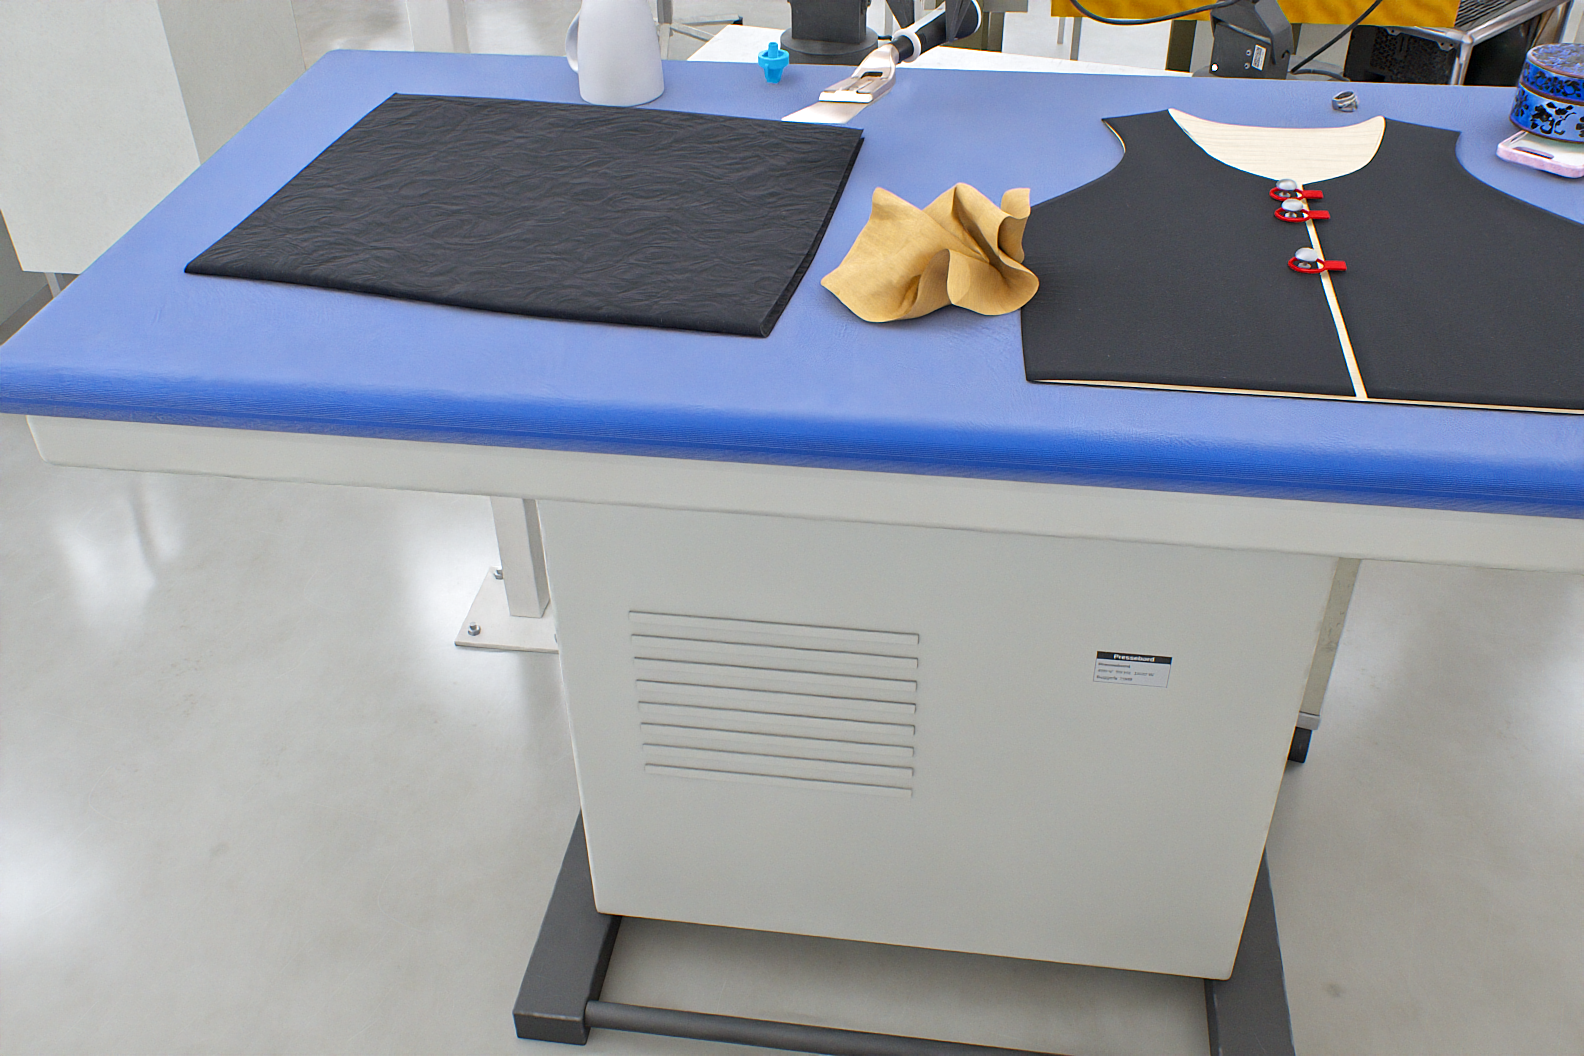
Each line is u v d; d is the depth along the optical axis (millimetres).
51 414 1109
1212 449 987
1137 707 1428
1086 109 1450
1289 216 1237
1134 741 1454
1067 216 1254
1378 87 1480
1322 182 1296
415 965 1750
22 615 2277
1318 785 1948
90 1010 1710
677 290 1145
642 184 1306
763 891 1672
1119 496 1035
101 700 2122
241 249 1218
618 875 1692
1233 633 1357
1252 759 1446
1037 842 1559
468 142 1391
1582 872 1826
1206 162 1334
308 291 1182
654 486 1088
